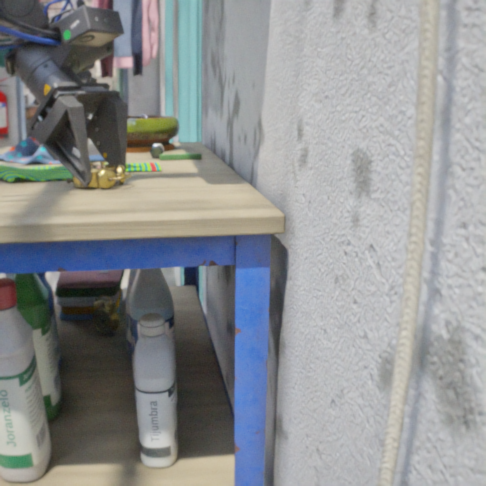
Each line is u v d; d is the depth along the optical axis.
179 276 2.511
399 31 0.297
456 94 0.244
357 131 0.369
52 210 0.546
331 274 0.434
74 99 0.634
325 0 0.416
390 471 0.200
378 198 0.340
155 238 0.536
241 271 0.556
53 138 0.648
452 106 0.249
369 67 0.342
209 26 1.147
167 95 3.564
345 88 0.386
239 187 0.682
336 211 0.418
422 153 0.170
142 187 0.678
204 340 1.063
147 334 0.658
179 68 2.200
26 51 0.663
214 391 0.878
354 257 0.384
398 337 0.189
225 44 0.933
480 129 0.227
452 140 0.251
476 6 0.221
